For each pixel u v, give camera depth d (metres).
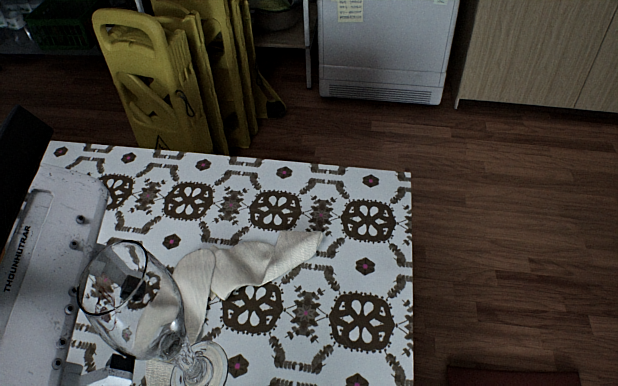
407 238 0.775
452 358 1.344
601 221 1.658
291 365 0.635
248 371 0.632
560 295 1.463
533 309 1.435
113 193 0.880
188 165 0.924
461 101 2.150
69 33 2.570
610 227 1.637
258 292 0.717
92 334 0.679
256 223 0.813
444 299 1.478
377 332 0.663
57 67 2.605
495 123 2.067
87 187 0.323
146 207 0.851
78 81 2.484
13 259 0.262
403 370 0.623
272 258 0.739
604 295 1.452
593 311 1.416
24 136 0.232
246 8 1.797
